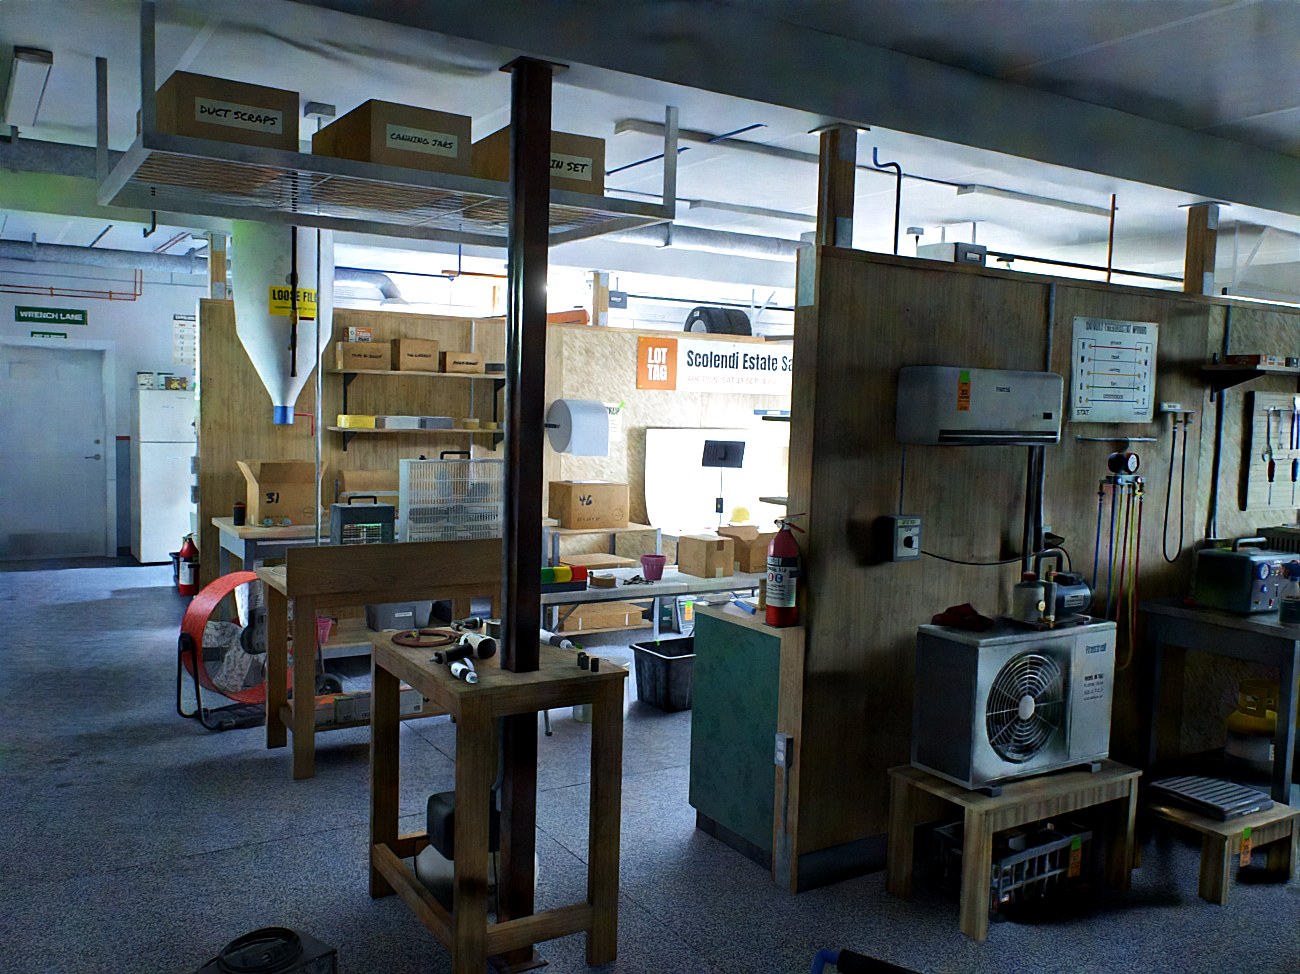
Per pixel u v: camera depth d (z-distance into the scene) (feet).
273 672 16.961
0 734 17.350
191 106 11.040
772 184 19.652
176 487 33.955
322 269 20.827
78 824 13.911
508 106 14.867
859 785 12.946
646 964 10.879
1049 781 12.330
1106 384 14.774
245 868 12.780
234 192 13.346
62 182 20.119
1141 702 15.817
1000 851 12.553
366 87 14.156
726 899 12.350
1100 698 12.754
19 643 23.382
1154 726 15.620
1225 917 12.282
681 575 19.870
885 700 13.058
